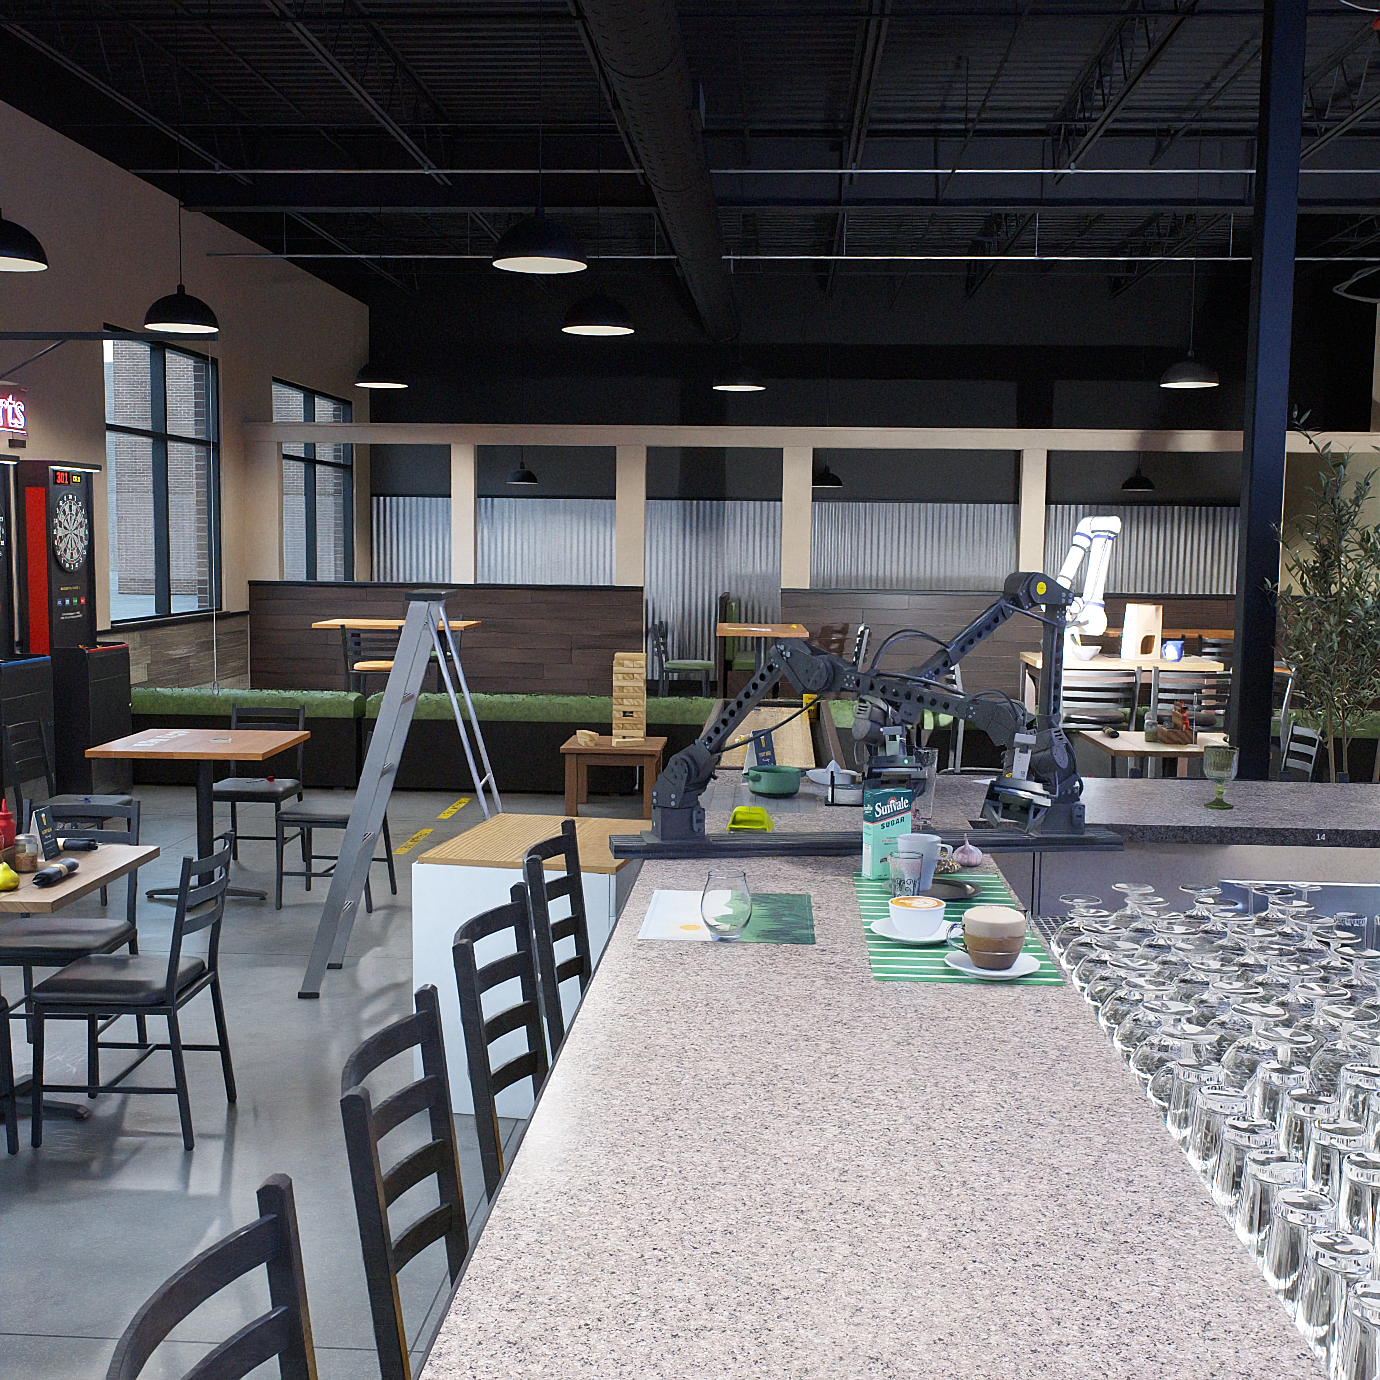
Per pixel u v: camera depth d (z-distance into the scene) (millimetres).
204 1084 4923
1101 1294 1394
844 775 4254
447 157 12104
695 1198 1585
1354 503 5414
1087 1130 1783
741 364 11921
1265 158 5860
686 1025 2148
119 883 7716
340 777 10586
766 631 11905
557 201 12089
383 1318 1913
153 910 7175
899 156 11907
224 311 13181
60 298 10211
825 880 3076
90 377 10672
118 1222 3932
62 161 10202
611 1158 1684
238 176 11592
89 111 10580
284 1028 5490
